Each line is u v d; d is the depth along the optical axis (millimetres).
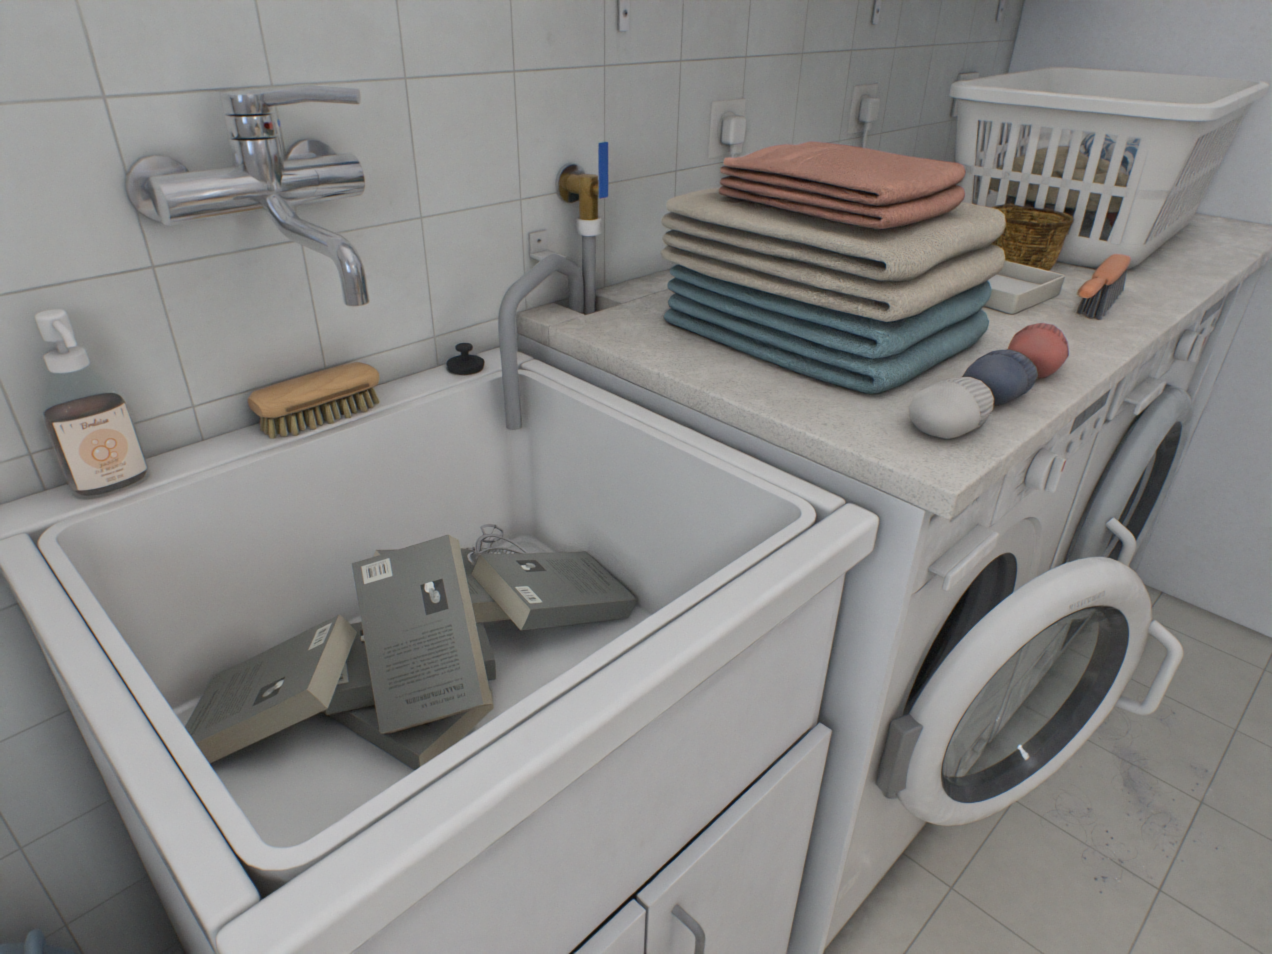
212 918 440
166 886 737
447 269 1033
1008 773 1225
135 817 676
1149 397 1281
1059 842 1464
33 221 716
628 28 1085
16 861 926
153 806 498
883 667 891
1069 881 1400
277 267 881
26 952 732
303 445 892
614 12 1065
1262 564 1903
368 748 865
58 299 751
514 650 996
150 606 838
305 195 801
